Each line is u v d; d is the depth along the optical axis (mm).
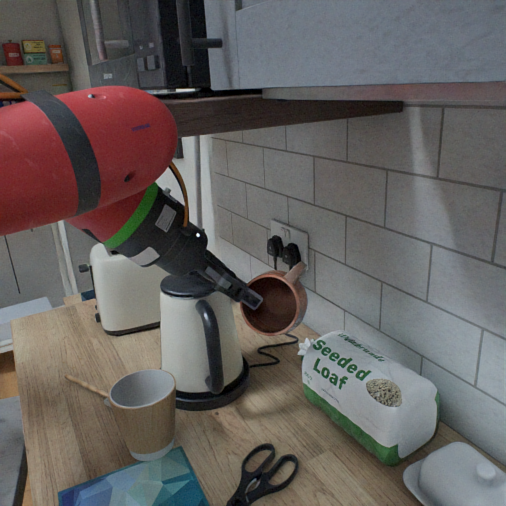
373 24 294
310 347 792
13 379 2527
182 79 575
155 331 1102
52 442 774
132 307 1075
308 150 927
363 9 298
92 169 382
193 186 1563
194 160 1363
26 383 935
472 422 709
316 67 352
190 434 772
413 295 760
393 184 745
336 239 910
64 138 365
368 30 298
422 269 730
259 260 1227
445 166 650
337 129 836
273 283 731
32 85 3075
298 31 361
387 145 738
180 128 534
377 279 830
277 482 671
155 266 1071
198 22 564
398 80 286
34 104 373
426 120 662
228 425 787
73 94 398
